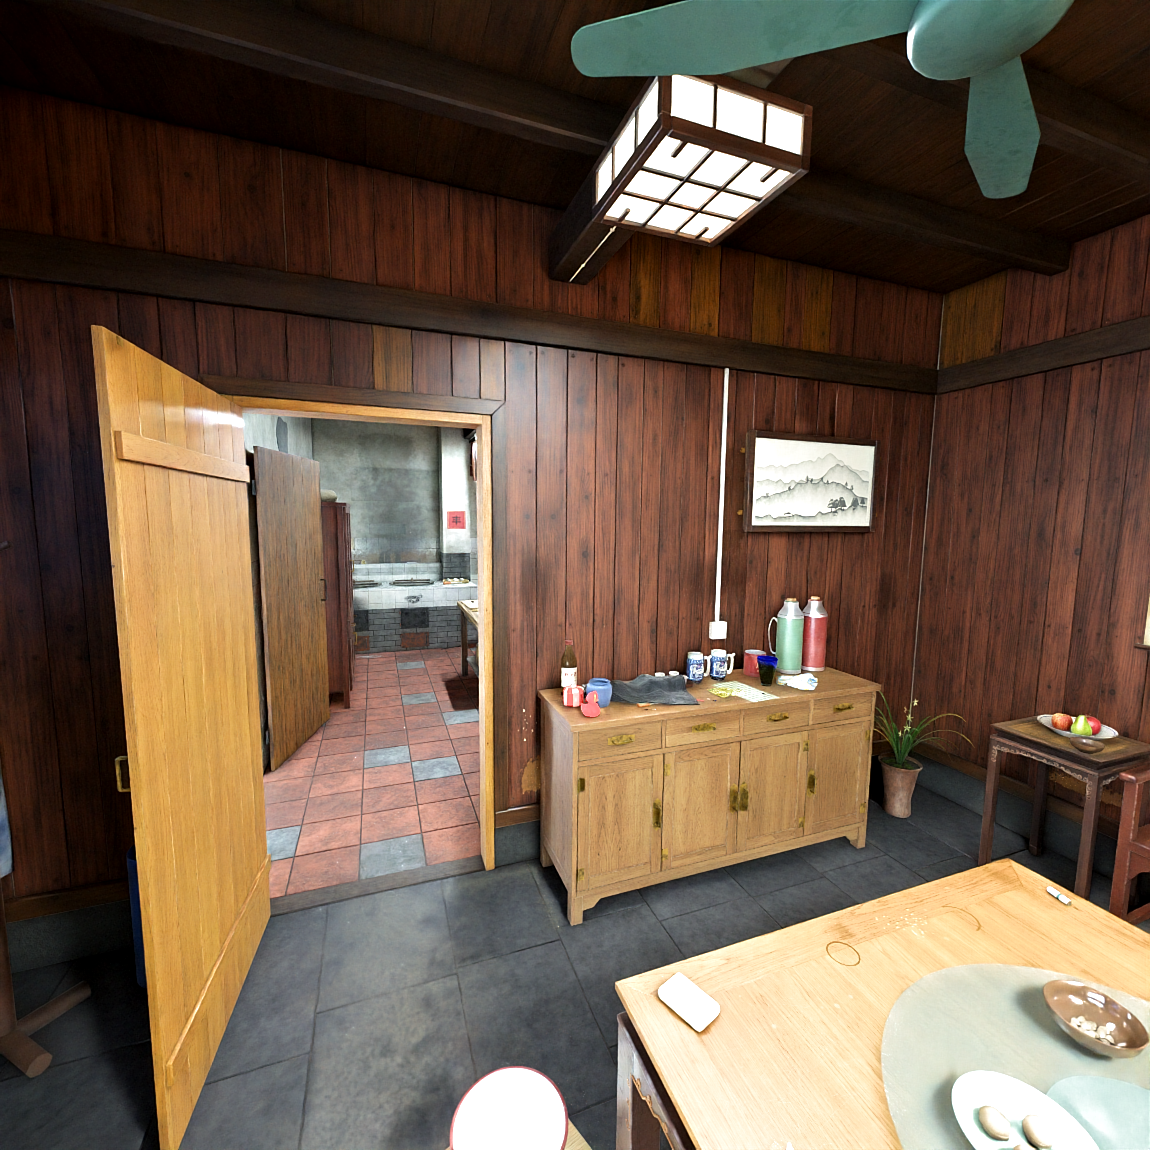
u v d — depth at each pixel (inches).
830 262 112.37
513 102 66.06
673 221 64.10
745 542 114.97
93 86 68.26
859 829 109.30
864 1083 34.43
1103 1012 37.38
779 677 108.01
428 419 89.49
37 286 71.25
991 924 48.13
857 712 105.65
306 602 158.26
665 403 104.92
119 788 50.72
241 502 79.19
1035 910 49.94
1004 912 49.63
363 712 182.86
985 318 118.79
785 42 32.99
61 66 65.30
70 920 79.95
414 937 85.47
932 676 132.55
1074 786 106.11
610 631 105.96
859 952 44.82
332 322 83.54
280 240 80.08
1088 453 102.49
